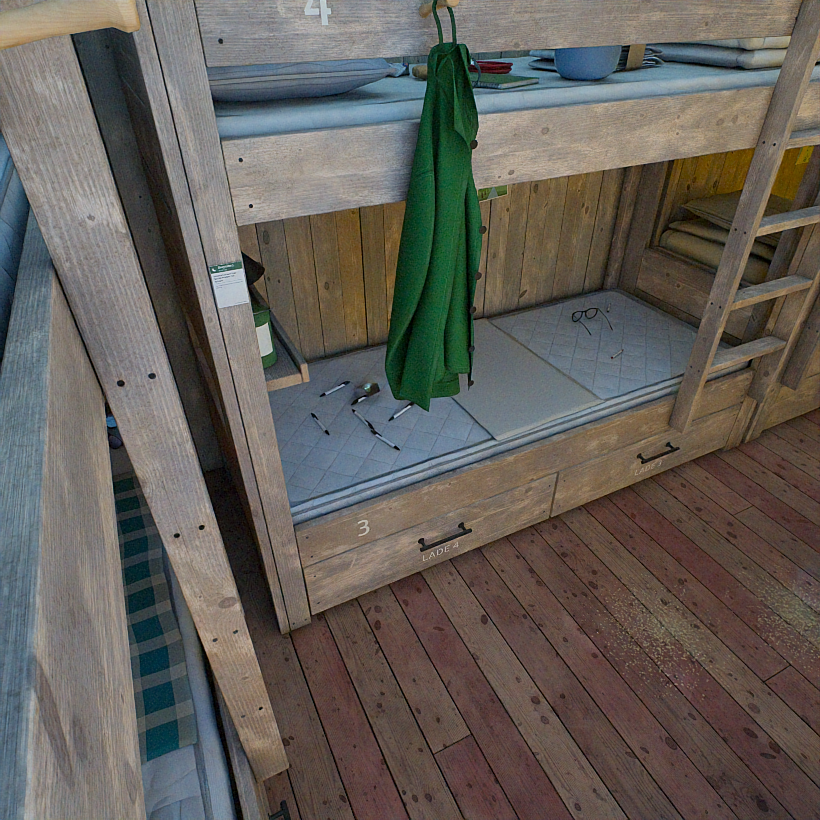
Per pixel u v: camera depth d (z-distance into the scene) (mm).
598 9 1179
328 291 2235
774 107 1520
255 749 1113
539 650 1745
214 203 1048
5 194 681
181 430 677
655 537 2103
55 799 196
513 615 1845
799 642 1756
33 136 473
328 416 1981
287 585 1685
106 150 1699
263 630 1811
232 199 1058
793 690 1635
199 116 966
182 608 1366
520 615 1844
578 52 1339
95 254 539
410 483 1756
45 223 509
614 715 1584
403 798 1426
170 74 918
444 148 1061
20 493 286
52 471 317
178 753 1095
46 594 248
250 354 1239
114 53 1481
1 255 559
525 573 1978
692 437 2297
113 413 630
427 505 1779
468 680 1671
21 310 457
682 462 2371
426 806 1411
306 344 2316
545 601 1885
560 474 2015
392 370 1407
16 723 194
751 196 1639
